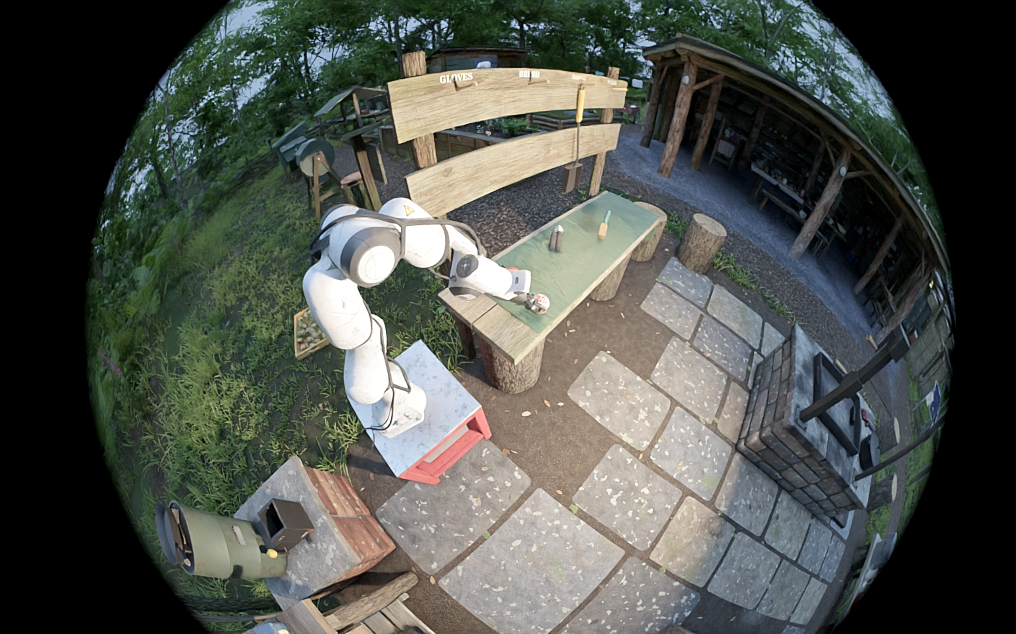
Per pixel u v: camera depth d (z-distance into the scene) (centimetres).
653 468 116.7
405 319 172.4
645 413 135.3
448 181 71.8
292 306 179.5
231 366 140.0
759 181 308.5
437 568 87.0
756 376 141.6
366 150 159.7
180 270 226.1
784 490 93.2
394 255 40.2
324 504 71.7
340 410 131.7
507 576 86.7
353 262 34.9
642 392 142.9
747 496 98.0
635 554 90.3
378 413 77.9
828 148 118.8
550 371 151.4
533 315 94.1
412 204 45.1
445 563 89.0
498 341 87.6
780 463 91.0
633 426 131.1
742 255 236.0
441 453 108.6
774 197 296.0
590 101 91.0
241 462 96.7
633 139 504.9
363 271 36.5
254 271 211.2
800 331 109.5
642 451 122.7
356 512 89.0
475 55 501.0
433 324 170.3
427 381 94.2
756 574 64.0
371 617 49.3
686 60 193.7
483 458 121.8
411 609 70.8
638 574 83.2
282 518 47.8
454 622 69.1
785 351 115.3
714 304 186.2
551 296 99.6
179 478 57.7
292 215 278.5
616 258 114.7
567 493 111.7
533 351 111.7
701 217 190.0
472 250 74.9
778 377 111.3
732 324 174.1
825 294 214.2
